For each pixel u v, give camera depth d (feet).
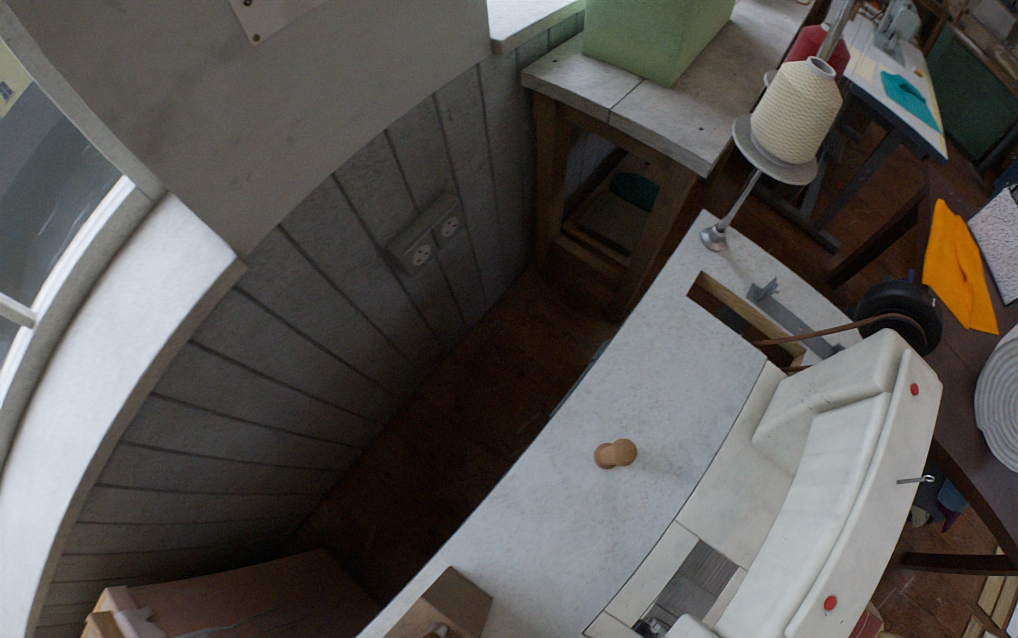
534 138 3.068
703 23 1.897
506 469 4.027
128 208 1.537
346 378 3.001
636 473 1.582
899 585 2.814
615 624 1.340
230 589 2.055
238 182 1.344
